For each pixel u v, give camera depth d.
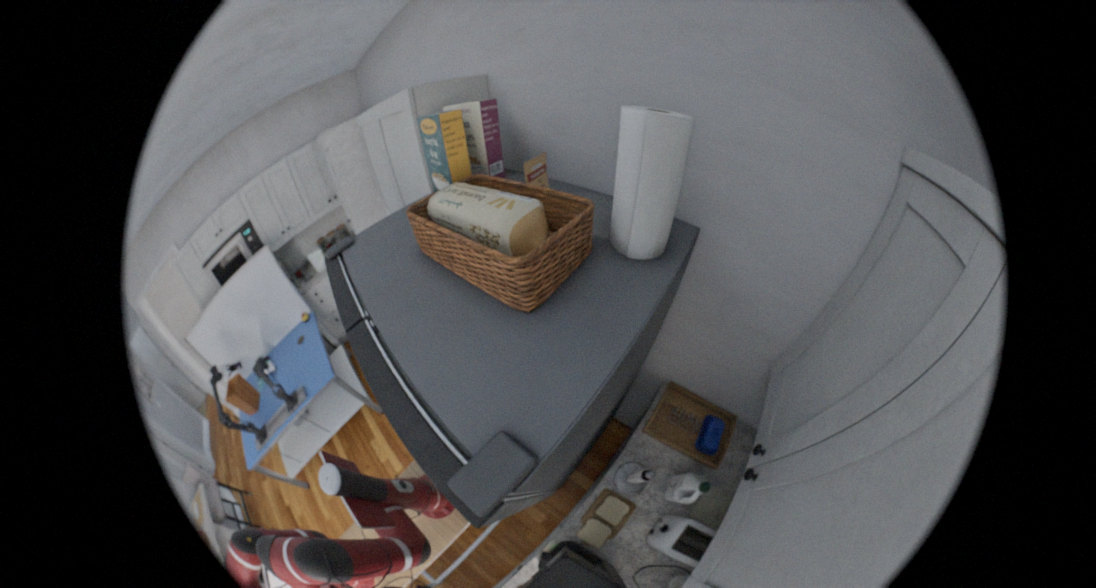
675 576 0.434
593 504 0.726
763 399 0.766
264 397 0.913
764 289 0.580
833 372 0.319
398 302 0.413
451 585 0.752
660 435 0.927
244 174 0.886
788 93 0.282
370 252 0.539
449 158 0.550
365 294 0.428
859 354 0.250
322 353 1.328
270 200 1.156
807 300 0.491
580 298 0.419
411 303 0.412
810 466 0.229
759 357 0.697
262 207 1.102
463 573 0.854
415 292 0.432
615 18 0.389
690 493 0.635
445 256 0.446
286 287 1.332
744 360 0.750
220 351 0.679
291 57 0.431
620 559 0.550
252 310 1.025
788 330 0.574
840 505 0.104
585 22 0.432
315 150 1.374
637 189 0.397
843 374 0.280
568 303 0.411
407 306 0.406
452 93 0.662
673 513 0.670
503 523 1.206
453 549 0.994
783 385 0.526
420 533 0.410
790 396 0.457
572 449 0.424
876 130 0.164
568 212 0.495
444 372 0.318
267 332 1.194
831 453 0.196
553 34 0.500
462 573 0.853
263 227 1.175
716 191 0.539
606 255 0.502
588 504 0.738
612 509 0.697
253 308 1.034
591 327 0.376
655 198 0.395
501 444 0.238
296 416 0.957
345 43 0.723
